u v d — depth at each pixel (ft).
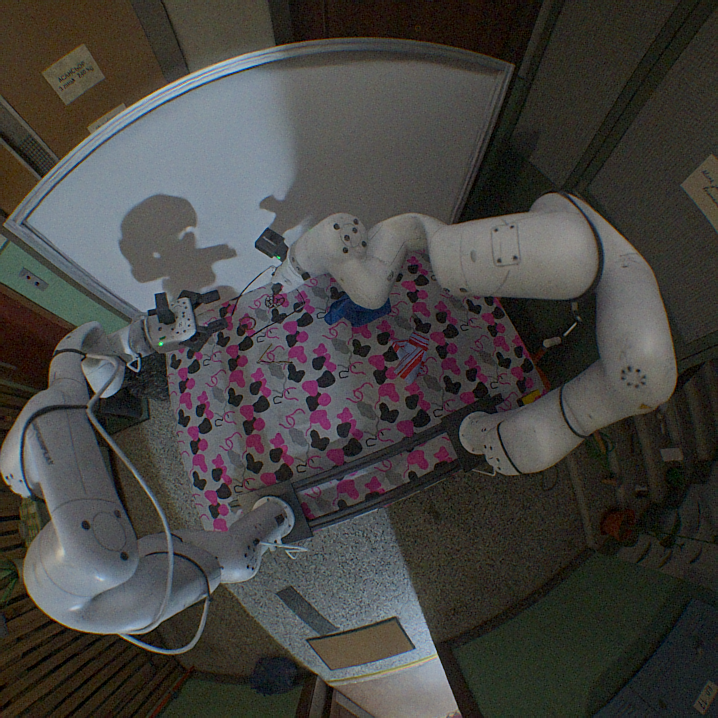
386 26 0.972
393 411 2.319
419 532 4.027
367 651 3.067
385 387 2.385
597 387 0.690
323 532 4.014
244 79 0.717
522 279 0.590
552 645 1.682
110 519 0.355
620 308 0.470
